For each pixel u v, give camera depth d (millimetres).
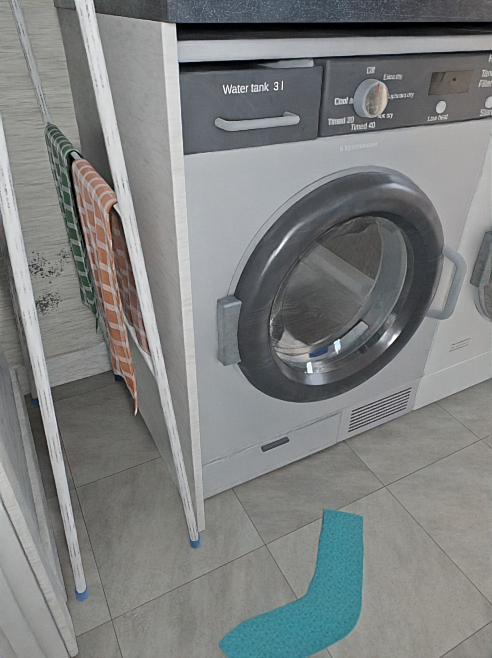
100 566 917
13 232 495
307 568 920
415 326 968
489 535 982
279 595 877
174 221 607
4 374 1065
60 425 1214
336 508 1029
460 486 1080
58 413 1248
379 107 689
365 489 1070
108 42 665
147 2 498
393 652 804
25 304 540
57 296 1218
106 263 683
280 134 660
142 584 890
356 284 1103
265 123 605
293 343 1155
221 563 925
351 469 1114
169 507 1024
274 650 799
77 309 1262
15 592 636
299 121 664
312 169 720
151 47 526
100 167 923
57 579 817
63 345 1297
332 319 1169
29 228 1103
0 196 474
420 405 1248
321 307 1208
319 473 1104
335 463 1128
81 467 1107
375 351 975
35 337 566
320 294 1230
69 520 747
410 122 755
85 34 439
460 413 1271
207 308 761
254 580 899
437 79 737
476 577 910
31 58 888
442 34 724
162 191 619
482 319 1169
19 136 1002
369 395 1107
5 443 739
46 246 1142
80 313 1272
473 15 621
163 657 792
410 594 882
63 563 920
